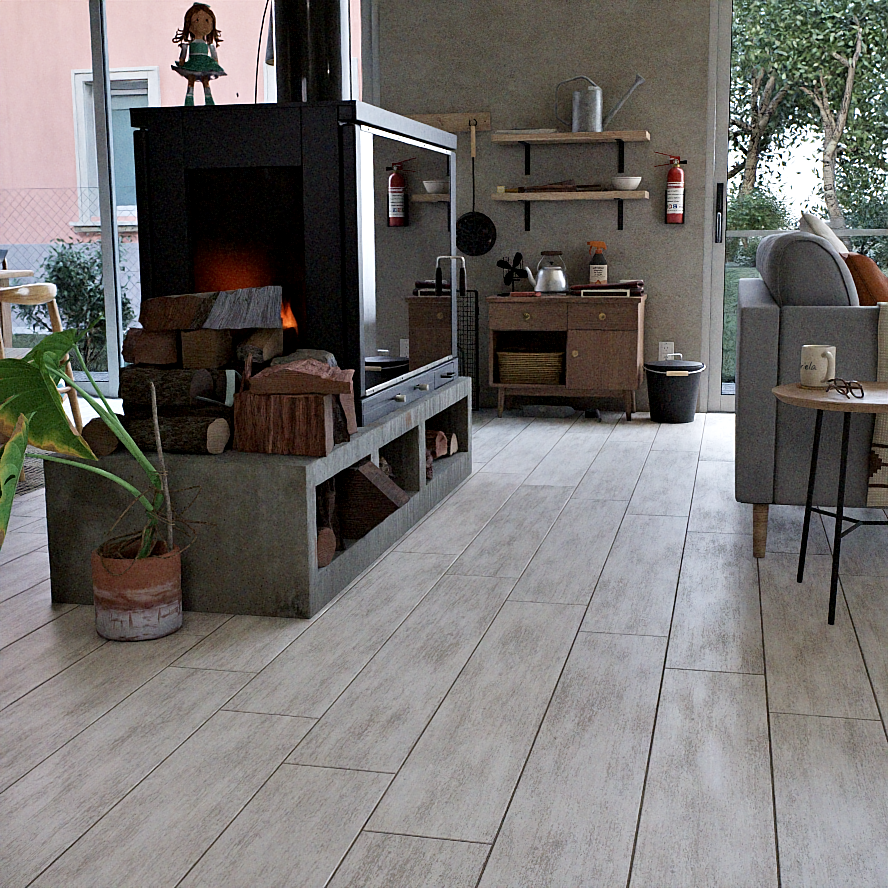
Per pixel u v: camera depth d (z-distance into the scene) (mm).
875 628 2818
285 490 2881
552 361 6020
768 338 3271
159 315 3162
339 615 2950
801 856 1788
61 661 2645
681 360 5969
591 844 1829
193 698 2425
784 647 2694
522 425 5888
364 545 3343
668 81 6015
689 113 6016
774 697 2404
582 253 6245
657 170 6095
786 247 3340
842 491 2819
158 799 1989
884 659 2612
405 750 2170
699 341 6183
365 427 3429
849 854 1793
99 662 2636
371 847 1826
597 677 2520
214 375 3184
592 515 3980
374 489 3267
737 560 3415
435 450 4391
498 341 6196
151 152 3441
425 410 3966
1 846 1839
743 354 3293
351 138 3304
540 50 6130
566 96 6137
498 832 1872
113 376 6991
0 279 5298
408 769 2093
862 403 2729
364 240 3433
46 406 2640
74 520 3022
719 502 4157
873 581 3198
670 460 4940
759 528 3419
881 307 3188
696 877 1733
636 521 3892
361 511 3285
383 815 1927
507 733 2241
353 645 2732
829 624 2845
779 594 3090
